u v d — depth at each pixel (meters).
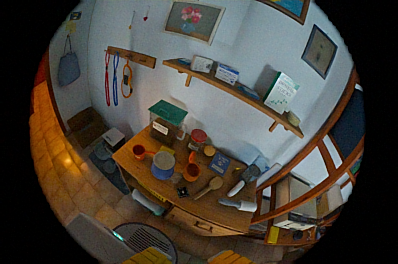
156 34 0.574
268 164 0.720
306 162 0.584
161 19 0.512
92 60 0.919
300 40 0.322
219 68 0.463
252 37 0.423
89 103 1.330
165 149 0.654
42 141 0.726
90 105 1.364
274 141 0.628
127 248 0.135
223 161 0.737
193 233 0.864
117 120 1.200
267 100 0.440
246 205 0.497
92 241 0.100
